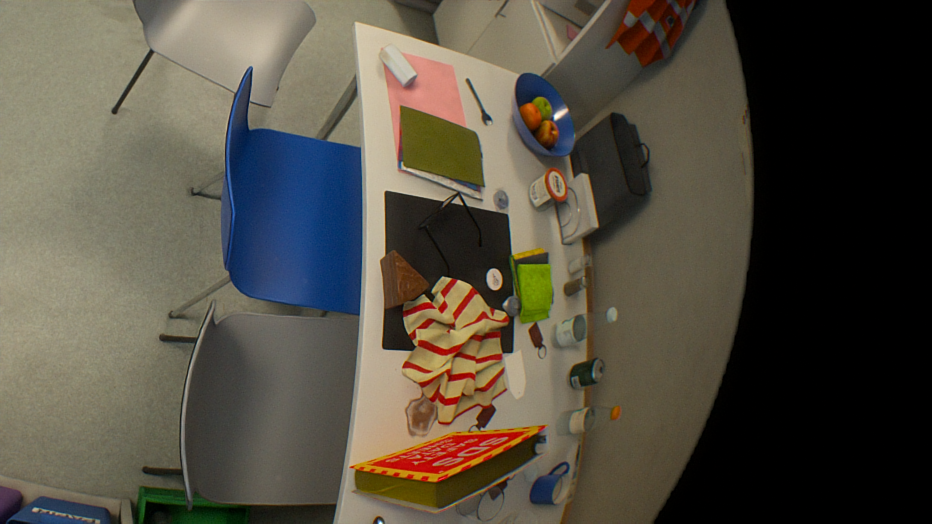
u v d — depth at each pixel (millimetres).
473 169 1061
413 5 2249
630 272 1075
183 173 1852
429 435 841
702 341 555
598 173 1110
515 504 753
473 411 857
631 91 1130
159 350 1608
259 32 1554
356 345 1174
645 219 1029
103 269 1705
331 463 1060
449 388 871
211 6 1592
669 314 801
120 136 1900
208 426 1097
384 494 687
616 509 668
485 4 1672
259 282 1232
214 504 1224
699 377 502
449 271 950
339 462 1061
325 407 1126
